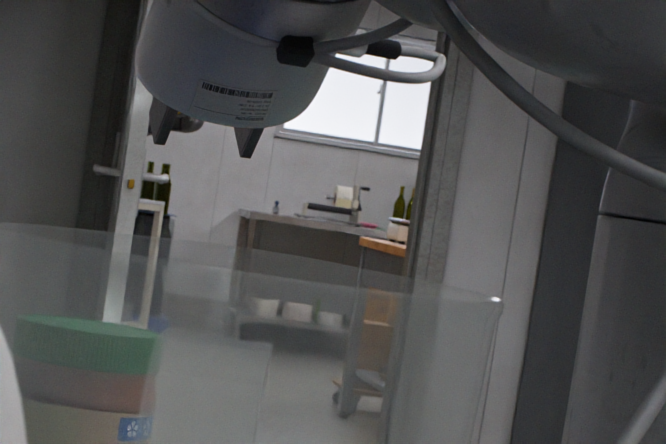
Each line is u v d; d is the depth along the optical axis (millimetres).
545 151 5123
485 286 5164
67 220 5027
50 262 5040
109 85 4970
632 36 429
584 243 4746
